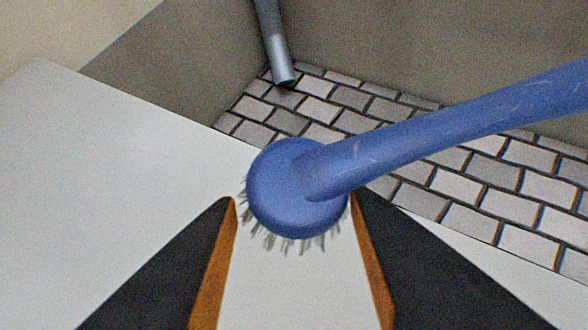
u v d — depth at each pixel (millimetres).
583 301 424
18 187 641
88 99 745
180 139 650
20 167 667
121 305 113
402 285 110
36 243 572
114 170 632
